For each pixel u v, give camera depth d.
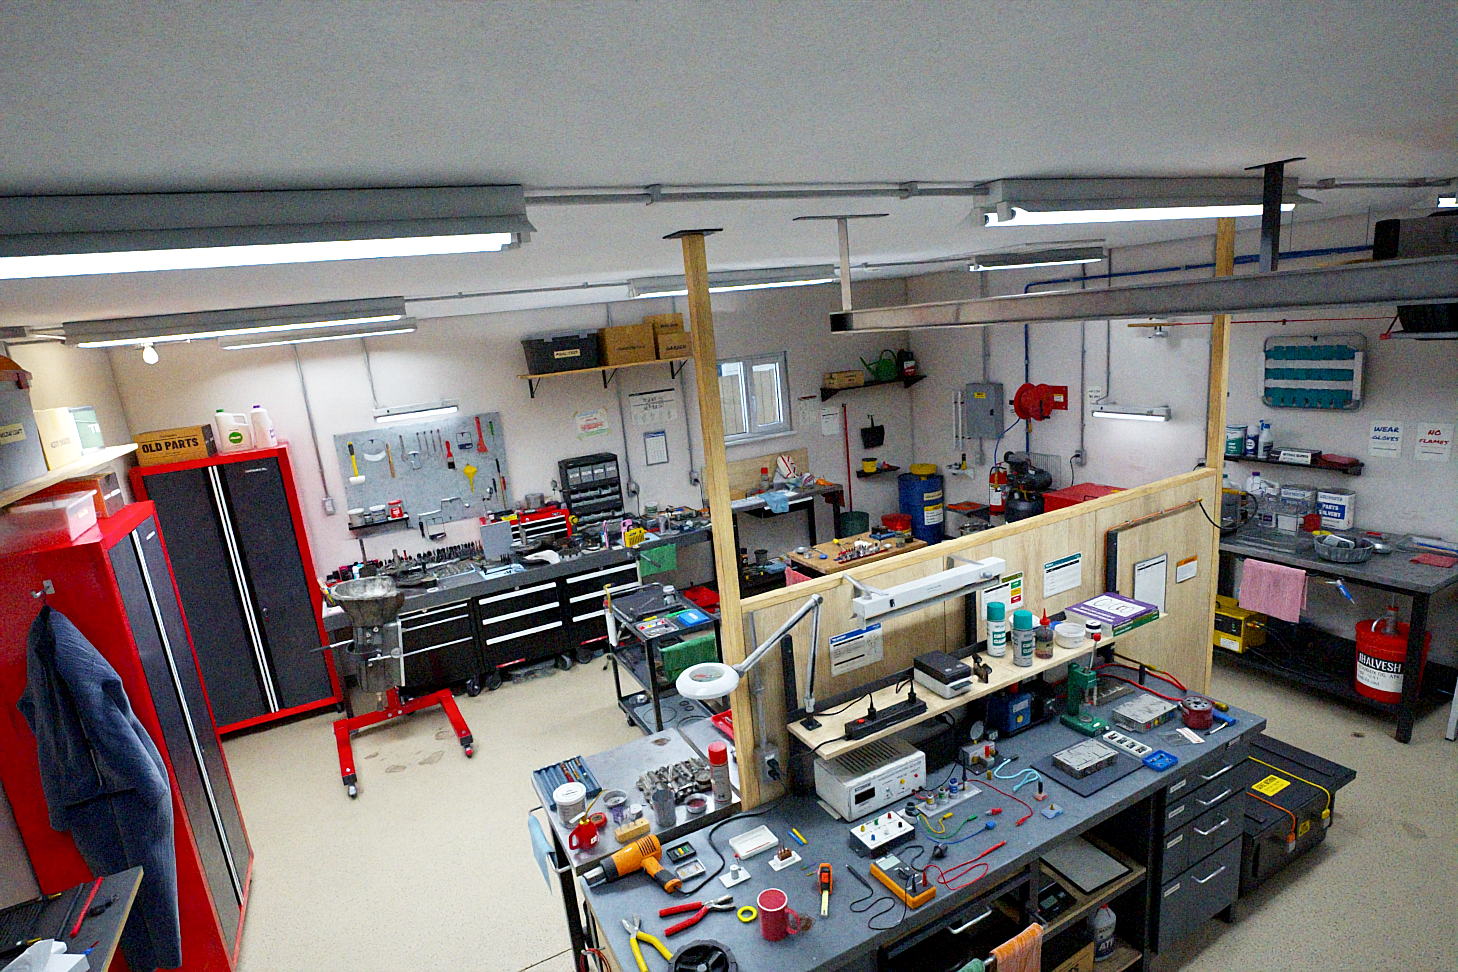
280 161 0.932
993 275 6.644
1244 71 0.966
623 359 6.024
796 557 5.205
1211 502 3.449
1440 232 1.430
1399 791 3.528
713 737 2.977
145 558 3.067
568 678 5.666
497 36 0.625
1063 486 6.411
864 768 2.446
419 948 3.214
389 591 4.825
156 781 2.666
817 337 7.291
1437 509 4.163
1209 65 0.922
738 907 2.091
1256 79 1.012
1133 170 1.744
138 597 2.870
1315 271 1.088
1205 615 3.577
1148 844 2.548
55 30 0.529
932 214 2.260
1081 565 3.096
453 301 4.051
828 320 7.317
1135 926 2.660
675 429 6.777
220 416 4.992
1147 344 5.498
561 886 2.895
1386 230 1.352
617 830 2.427
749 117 0.963
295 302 3.011
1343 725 4.079
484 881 3.587
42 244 0.944
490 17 0.587
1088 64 0.871
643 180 1.304
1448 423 4.049
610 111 0.874
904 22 0.686
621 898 2.170
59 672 2.527
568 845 2.423
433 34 0.607
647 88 0.803
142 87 0.650
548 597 5.634
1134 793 2.386
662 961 1.935
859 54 0.762
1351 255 4.294
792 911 1.946
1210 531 3.483
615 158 1.116
